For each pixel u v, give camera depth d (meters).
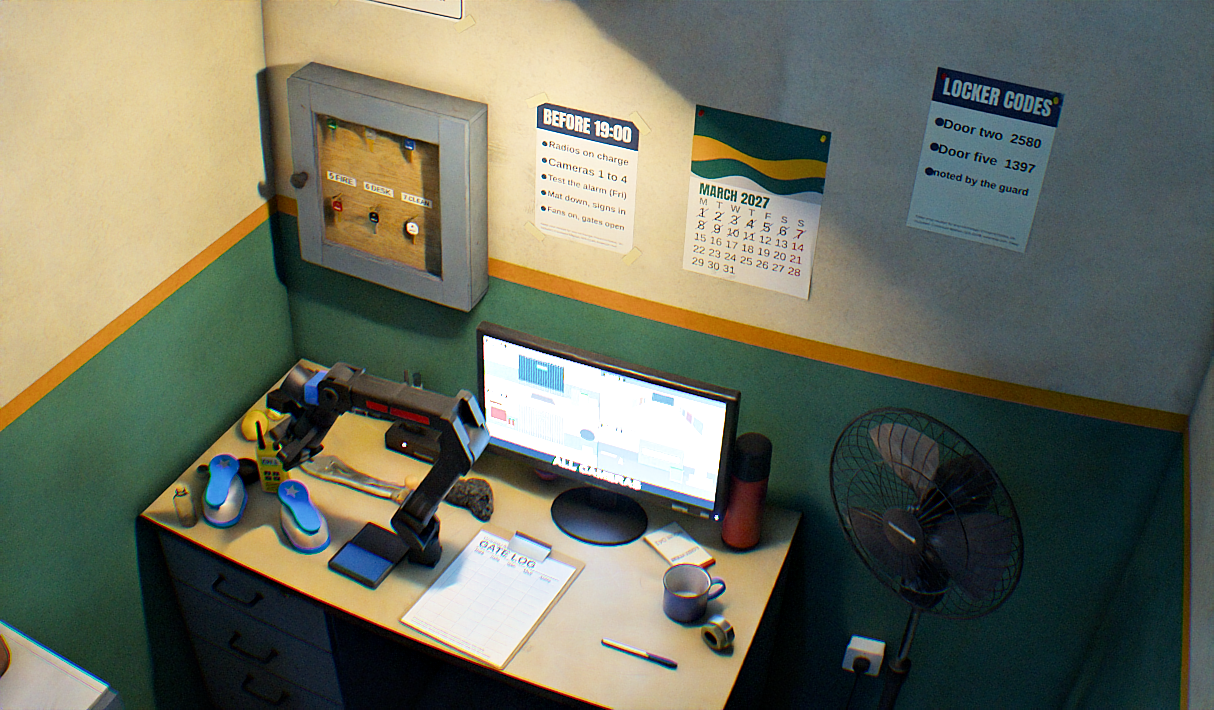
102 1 1.859
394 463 2.331
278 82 2.366
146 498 2.111
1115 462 2.041
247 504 2.150
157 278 2.101
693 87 2.065
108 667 1.998
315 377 2.007
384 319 2.485
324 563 2.036
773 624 2.311
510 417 2.202
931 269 2.033
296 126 2.269
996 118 1.908
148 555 2.124
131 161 1.991
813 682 2.472
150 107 2.024
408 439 2.346
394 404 1.931
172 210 2.125
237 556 2.012
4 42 1.647
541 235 2.270
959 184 1.964
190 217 2.183
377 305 2.477
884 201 2.020
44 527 1.812
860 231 2.053
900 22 1.910
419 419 1.927
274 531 2.093
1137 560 2.027
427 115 2.154
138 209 2.025
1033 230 1.950
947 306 2.047
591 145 2.168
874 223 2.039
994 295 2.011
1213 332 1.901
